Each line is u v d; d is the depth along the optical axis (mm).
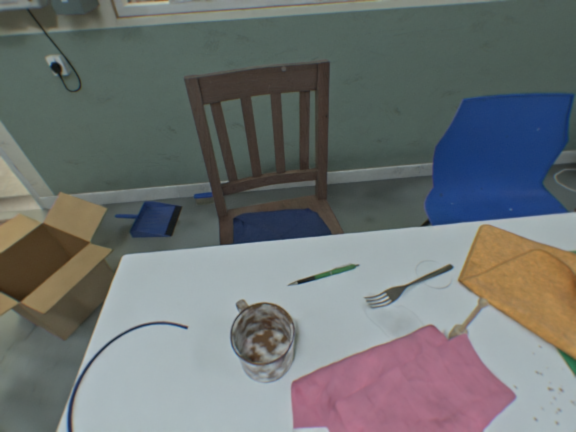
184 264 607
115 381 455
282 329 481
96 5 1189
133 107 1505
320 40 1373
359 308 523
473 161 1062
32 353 1233
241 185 1055
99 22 1256
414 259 592
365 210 1748
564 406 408
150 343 494
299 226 1046
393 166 1889
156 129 1593
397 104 1615
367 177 1920
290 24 1320
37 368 1190
